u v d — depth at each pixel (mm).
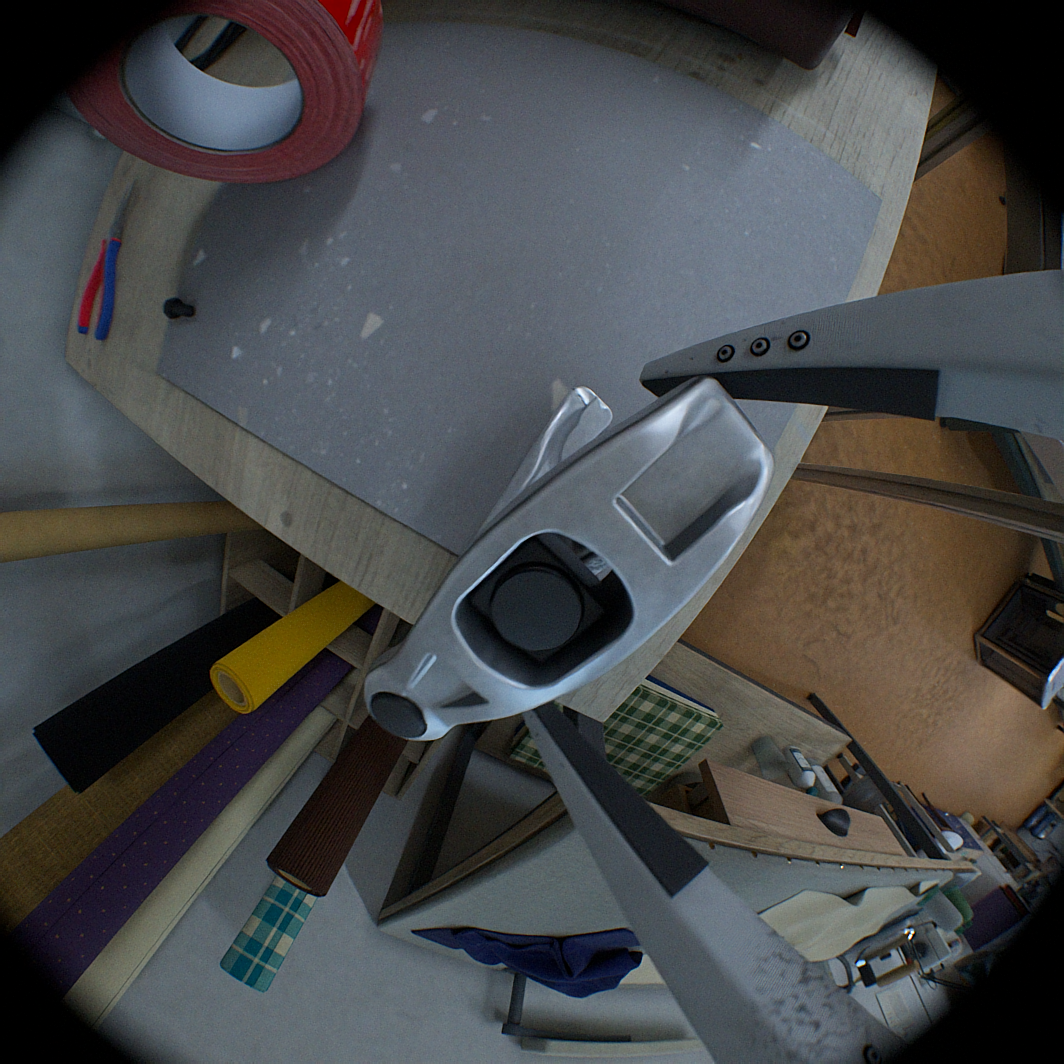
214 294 133
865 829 326
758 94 64
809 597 979
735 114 72
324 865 291
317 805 356
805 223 85
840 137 62
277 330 135
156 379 157
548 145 94
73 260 127
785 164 76
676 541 52
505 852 267
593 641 61
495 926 313
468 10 64
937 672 938
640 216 100
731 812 292
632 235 103
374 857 585
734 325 107
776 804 329
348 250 119
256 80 82
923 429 723
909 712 1020
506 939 319
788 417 113
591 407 120
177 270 132
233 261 126
